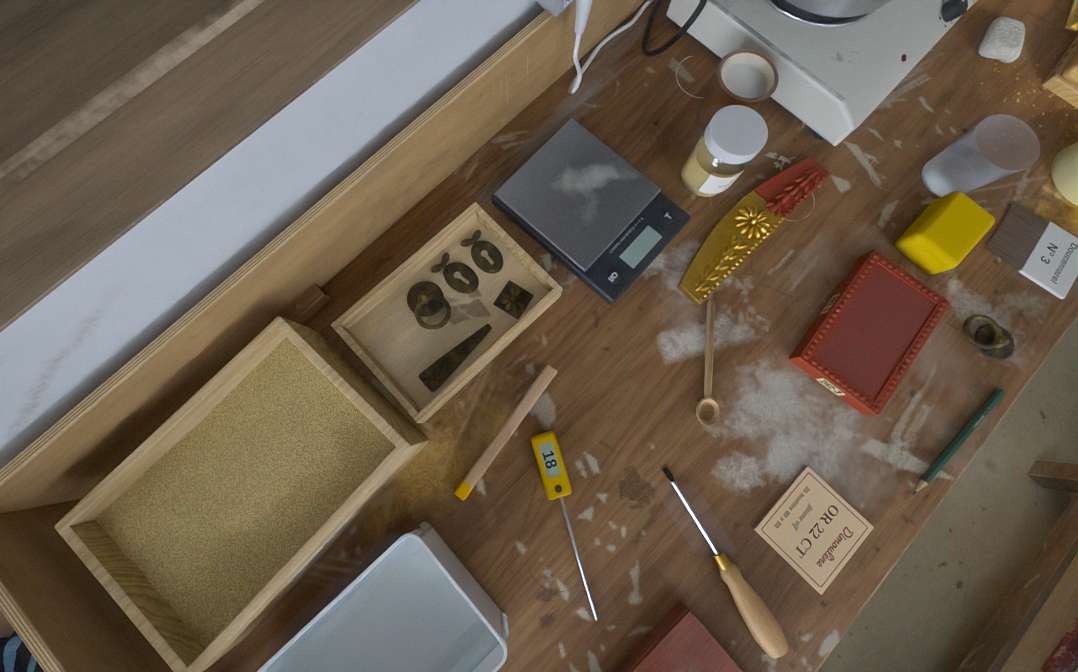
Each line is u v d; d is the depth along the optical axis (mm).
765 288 482
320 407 402
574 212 466
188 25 71
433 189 503
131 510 380
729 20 485
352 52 95
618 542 428
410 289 471
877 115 529
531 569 422
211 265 379
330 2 83
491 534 428
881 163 515
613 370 462
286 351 409
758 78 470
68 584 359
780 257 490
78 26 71
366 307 453
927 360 468
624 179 475
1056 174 509
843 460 446
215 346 413
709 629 413
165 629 348
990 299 482
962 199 468
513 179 474
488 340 462
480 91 435
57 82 69
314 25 84
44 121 67
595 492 437
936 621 1231
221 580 370
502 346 445
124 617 373
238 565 373
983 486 1306
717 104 474
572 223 464
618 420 452
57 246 78
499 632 364
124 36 70
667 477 438
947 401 459
